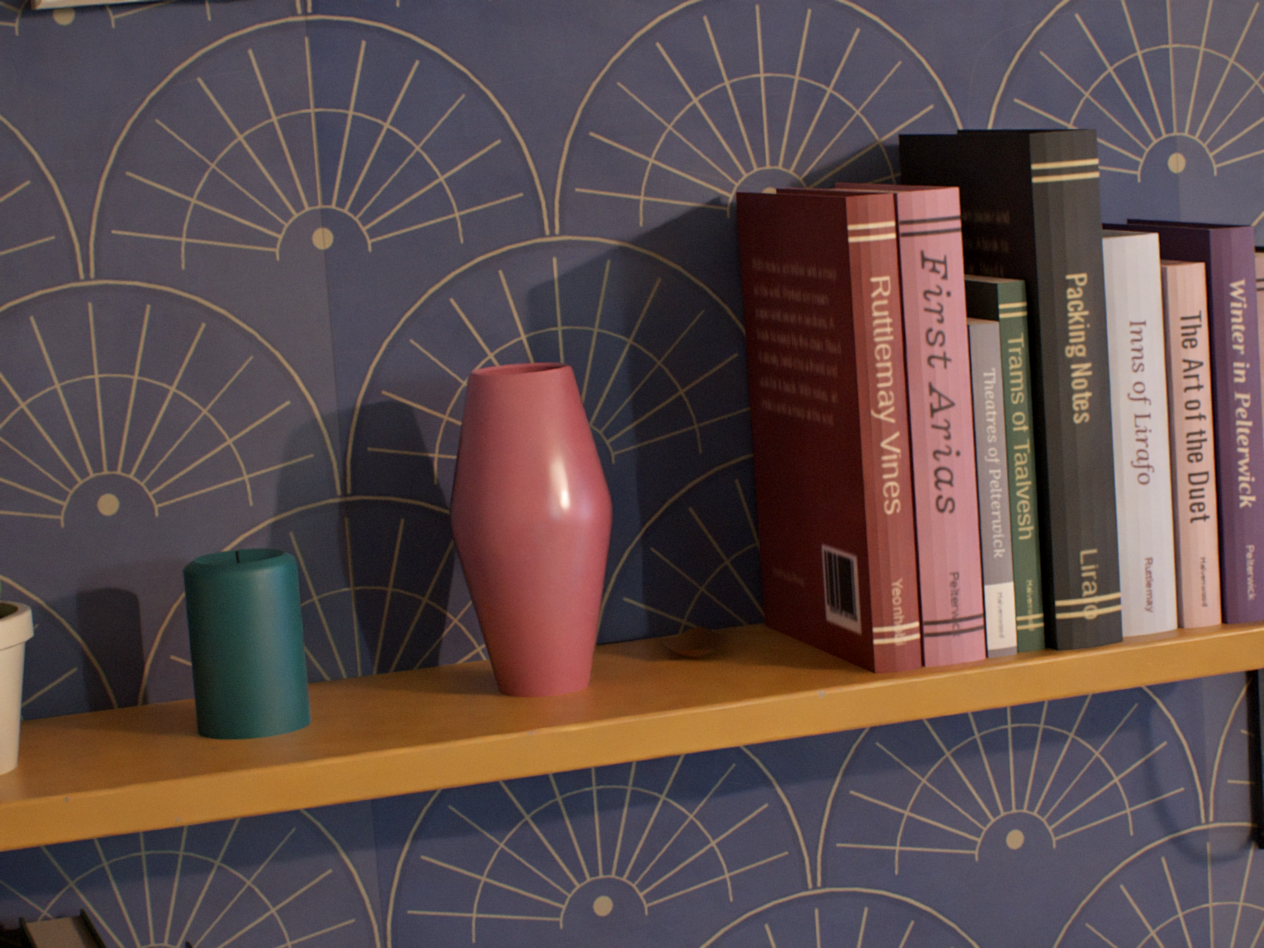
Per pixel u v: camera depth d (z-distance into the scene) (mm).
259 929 1715
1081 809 1866
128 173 1645
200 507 1678
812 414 1663
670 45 1731
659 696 1600
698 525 1768
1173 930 1895
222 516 1682
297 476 1693
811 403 1662
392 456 1708
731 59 1743
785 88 1755
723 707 1572
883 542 1606
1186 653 1651
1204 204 1846
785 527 1724
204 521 1679
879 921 1832
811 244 1635
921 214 1590
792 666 1652
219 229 1664
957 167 1693
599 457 1745
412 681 1689
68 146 1634
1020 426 1627
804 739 1804
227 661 1565
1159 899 1890
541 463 1592
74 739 1599
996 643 1633
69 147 1634
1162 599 1666
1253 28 1843
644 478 1755
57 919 1661
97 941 1604
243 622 1562
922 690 1605
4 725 1522
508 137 1708
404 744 1530
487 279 1714
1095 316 1621
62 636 1662
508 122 1707
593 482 1609
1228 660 1659
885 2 1768
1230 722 1891
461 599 1730
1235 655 1660
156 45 1642
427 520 1718
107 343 1652
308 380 1689
